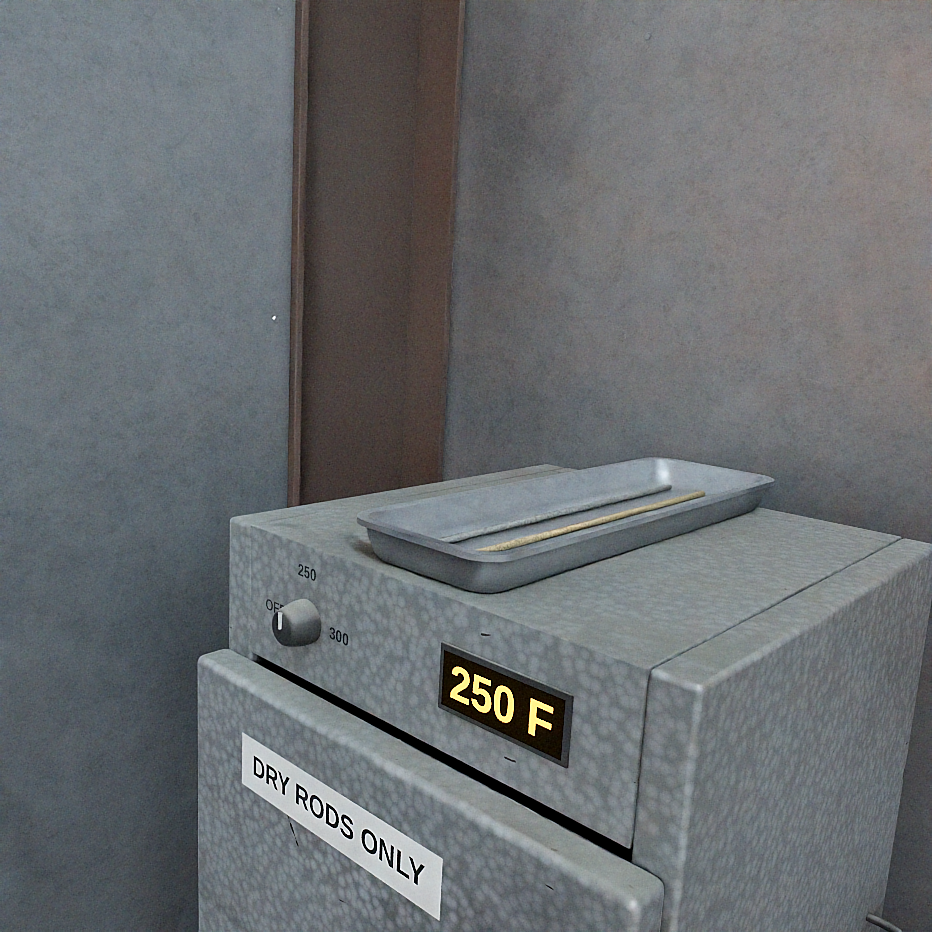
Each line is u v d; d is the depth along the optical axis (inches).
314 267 41.11
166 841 37.53
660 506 30.20
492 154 41.72
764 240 33.40
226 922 26.94
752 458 34.60
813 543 27.45
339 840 22.59
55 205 30.05
